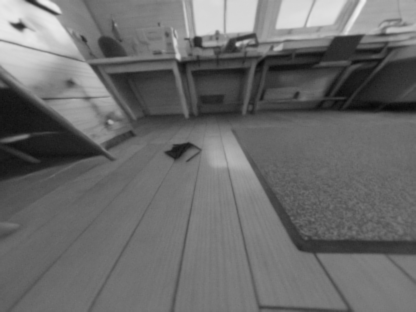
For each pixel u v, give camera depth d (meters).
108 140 0.671
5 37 0.322
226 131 0.873
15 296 0.171
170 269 0.189
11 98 0.375
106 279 0.184
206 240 0.225
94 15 1.083
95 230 0.252
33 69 0.370
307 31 1.204
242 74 1.385
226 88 1.559
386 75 1.092
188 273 0.184
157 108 1.779
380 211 0.255
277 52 0.956
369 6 1.023
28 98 0.312
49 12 0.418
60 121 0.370
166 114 1.856
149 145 0.691
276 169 0.411
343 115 1.177
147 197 0.329
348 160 0.441
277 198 0.300
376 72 1.103
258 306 0.154
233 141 0.683
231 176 0.395
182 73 1.307
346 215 0.251
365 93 1.247
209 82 1.506
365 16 1.067
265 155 0.505
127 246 0.222
